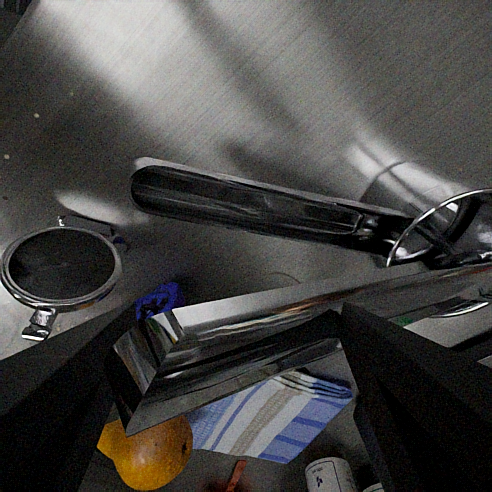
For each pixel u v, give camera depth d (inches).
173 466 11.35
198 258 10.65
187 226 10.01
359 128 8.78
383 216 7.76
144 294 11.30
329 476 15.71
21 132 8.35
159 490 18.66
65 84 7.85
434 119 8.78
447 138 9.07
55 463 2.17
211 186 5.75
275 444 15.86
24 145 8.52
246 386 2.74
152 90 8.01
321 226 7.21
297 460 17.94
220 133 8.62
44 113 8.15
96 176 9.04
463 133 9.03
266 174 9.28
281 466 18.18
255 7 7.28
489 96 8.59
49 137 8.44
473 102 8.63
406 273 4.55
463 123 8.89
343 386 14.09
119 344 2.25
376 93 8.35
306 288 3.31
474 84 8.41
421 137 9.01
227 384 2.49
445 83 8.34
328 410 14.30
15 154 8.62
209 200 5.88
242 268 10.97
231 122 8.50
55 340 2.35
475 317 12.87
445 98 8.53
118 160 8.84
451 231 10.42
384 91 8.34
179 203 5.62
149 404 2.04
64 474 2.19
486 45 8.03
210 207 5.91
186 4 7.19
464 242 9.85
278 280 11.34
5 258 8.02
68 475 2.23
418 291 4.41
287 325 2.82
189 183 5.57
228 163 9.05
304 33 7.58
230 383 2.51
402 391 2.30
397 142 9.04
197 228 10.06
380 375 2.58
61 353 2.19
